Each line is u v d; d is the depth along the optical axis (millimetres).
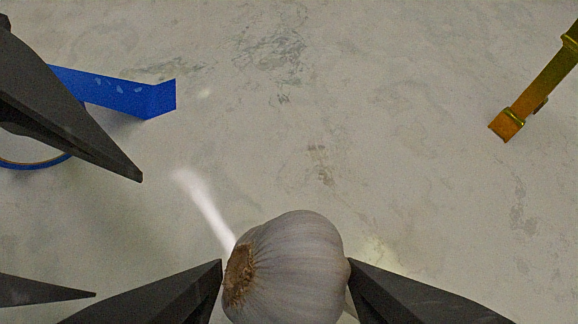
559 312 187
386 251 209
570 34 178
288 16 318
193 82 277
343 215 221
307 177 234
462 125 256
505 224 216
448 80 279
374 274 112
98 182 232
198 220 219
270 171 236
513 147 246
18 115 124
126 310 79
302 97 268
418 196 227
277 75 280
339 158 241
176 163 239
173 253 208
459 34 309
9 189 229
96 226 216
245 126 255
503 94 272
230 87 274
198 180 233
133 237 213
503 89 275
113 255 207
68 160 241
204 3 329
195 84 276
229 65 286
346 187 230
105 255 207
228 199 226
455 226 216
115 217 219
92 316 74
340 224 218
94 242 211
